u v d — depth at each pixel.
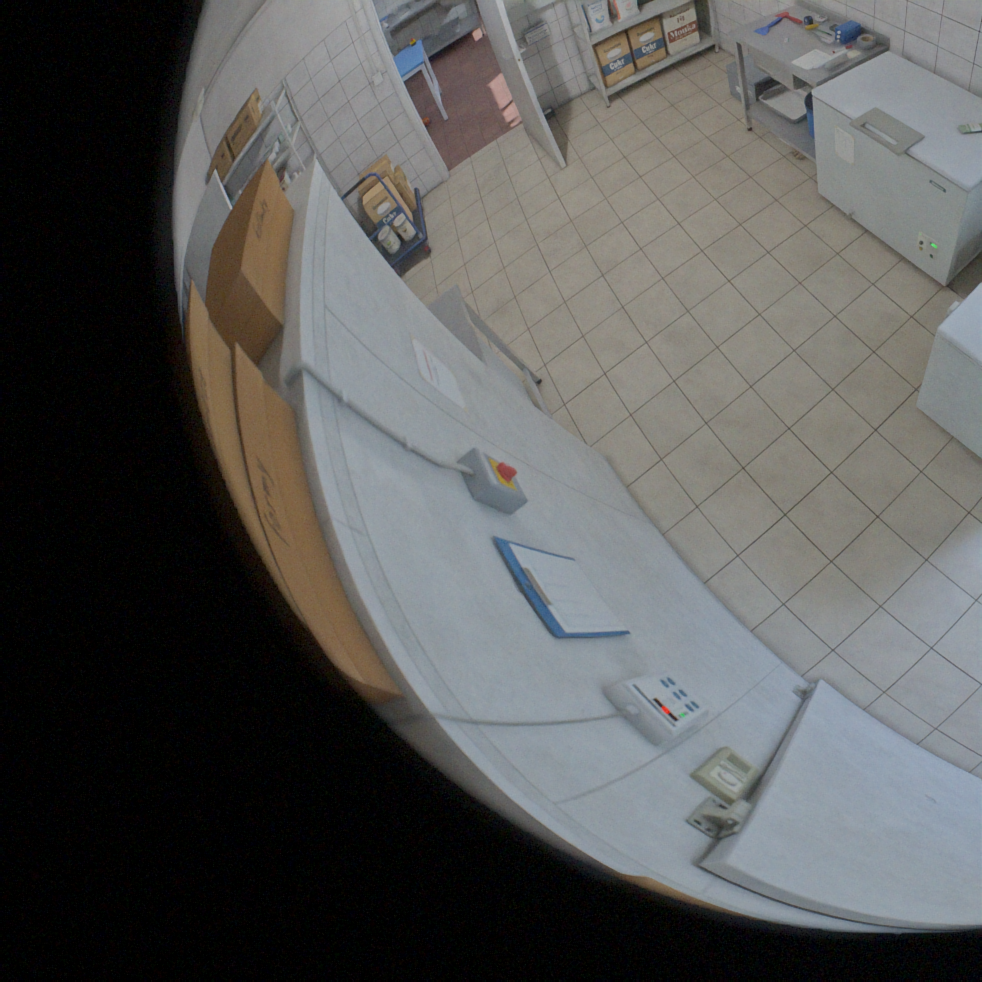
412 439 0.538
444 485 0.550
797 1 3.370
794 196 3.294
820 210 3.226
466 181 3.191
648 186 3.277
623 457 2.051
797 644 1.563
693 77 4.199
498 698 0.218
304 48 1.456
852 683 1.453
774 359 2.511
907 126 2.484
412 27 4.311
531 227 2.946
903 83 2.759
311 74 1.615
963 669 1.515
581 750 0.244
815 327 2.658
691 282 2.785
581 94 3.997
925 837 0.388
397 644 0.132
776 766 0.517
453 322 1.500
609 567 1.007
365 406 0.433
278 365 0.259
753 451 2.170
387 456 0.419
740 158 3.513
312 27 1.458
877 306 2.775
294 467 0.170
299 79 1.509
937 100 2.668
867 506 2.039
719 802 0.308
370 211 2.241
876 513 2.017
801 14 3.292
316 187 0.528
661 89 4.064
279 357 0.269
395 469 0.420
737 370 2.450
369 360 0.527
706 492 2.003
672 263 2.863
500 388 1.265
